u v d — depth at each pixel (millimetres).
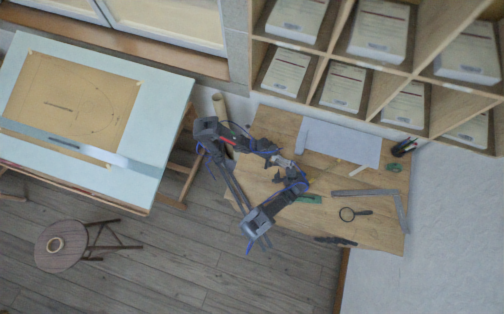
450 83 574
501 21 643
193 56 1375
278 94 863
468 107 664
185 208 2012
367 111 832
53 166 1263
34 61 1340
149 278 1847
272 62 892
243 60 1141
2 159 1302
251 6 552
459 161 1022
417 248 1109
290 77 866
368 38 594
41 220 2006
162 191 2106
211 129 894
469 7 439
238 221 2013
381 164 1306
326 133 1375
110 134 1255
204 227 1993
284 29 607
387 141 1359
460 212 936
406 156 1325
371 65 597
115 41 1415
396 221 1192
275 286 1832
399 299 1121
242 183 1260
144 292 1811
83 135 1267
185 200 2077
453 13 485
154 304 1782
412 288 1061
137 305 1779
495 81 557
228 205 2063
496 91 566
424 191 1186
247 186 1254
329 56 614
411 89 850
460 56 574
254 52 729
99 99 1282
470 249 845
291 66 886
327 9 668
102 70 1298
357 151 1333
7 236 1956
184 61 1361
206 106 1735
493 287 730
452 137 789
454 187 1005
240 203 1200
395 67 592
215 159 1197
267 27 620
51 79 1319
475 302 770
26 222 1999
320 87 876
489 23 616
